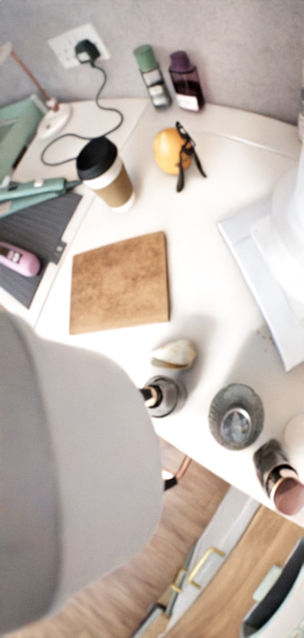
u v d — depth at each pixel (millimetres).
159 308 336
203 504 975
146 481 75
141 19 255
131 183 365
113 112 452
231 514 612
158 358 338
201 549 732
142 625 648
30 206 487
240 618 329
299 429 259
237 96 336
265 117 324
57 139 503
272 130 317
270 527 349
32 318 435
